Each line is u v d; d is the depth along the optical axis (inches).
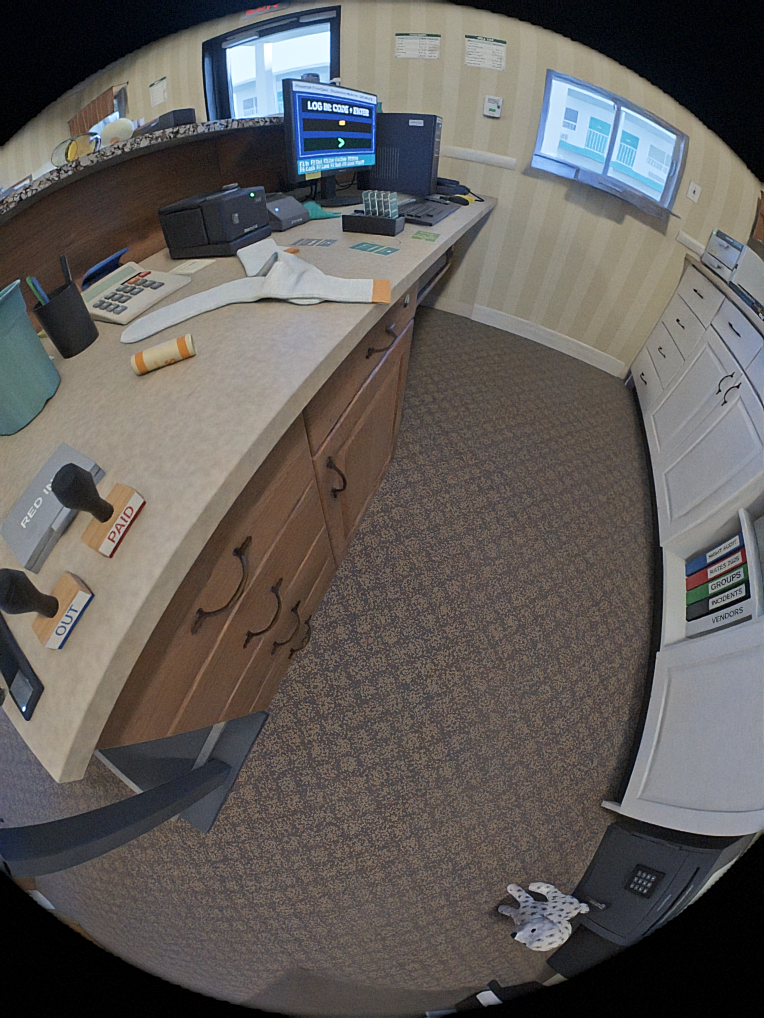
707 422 29.52
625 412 55.16
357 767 27.73
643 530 41.48
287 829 23.80
